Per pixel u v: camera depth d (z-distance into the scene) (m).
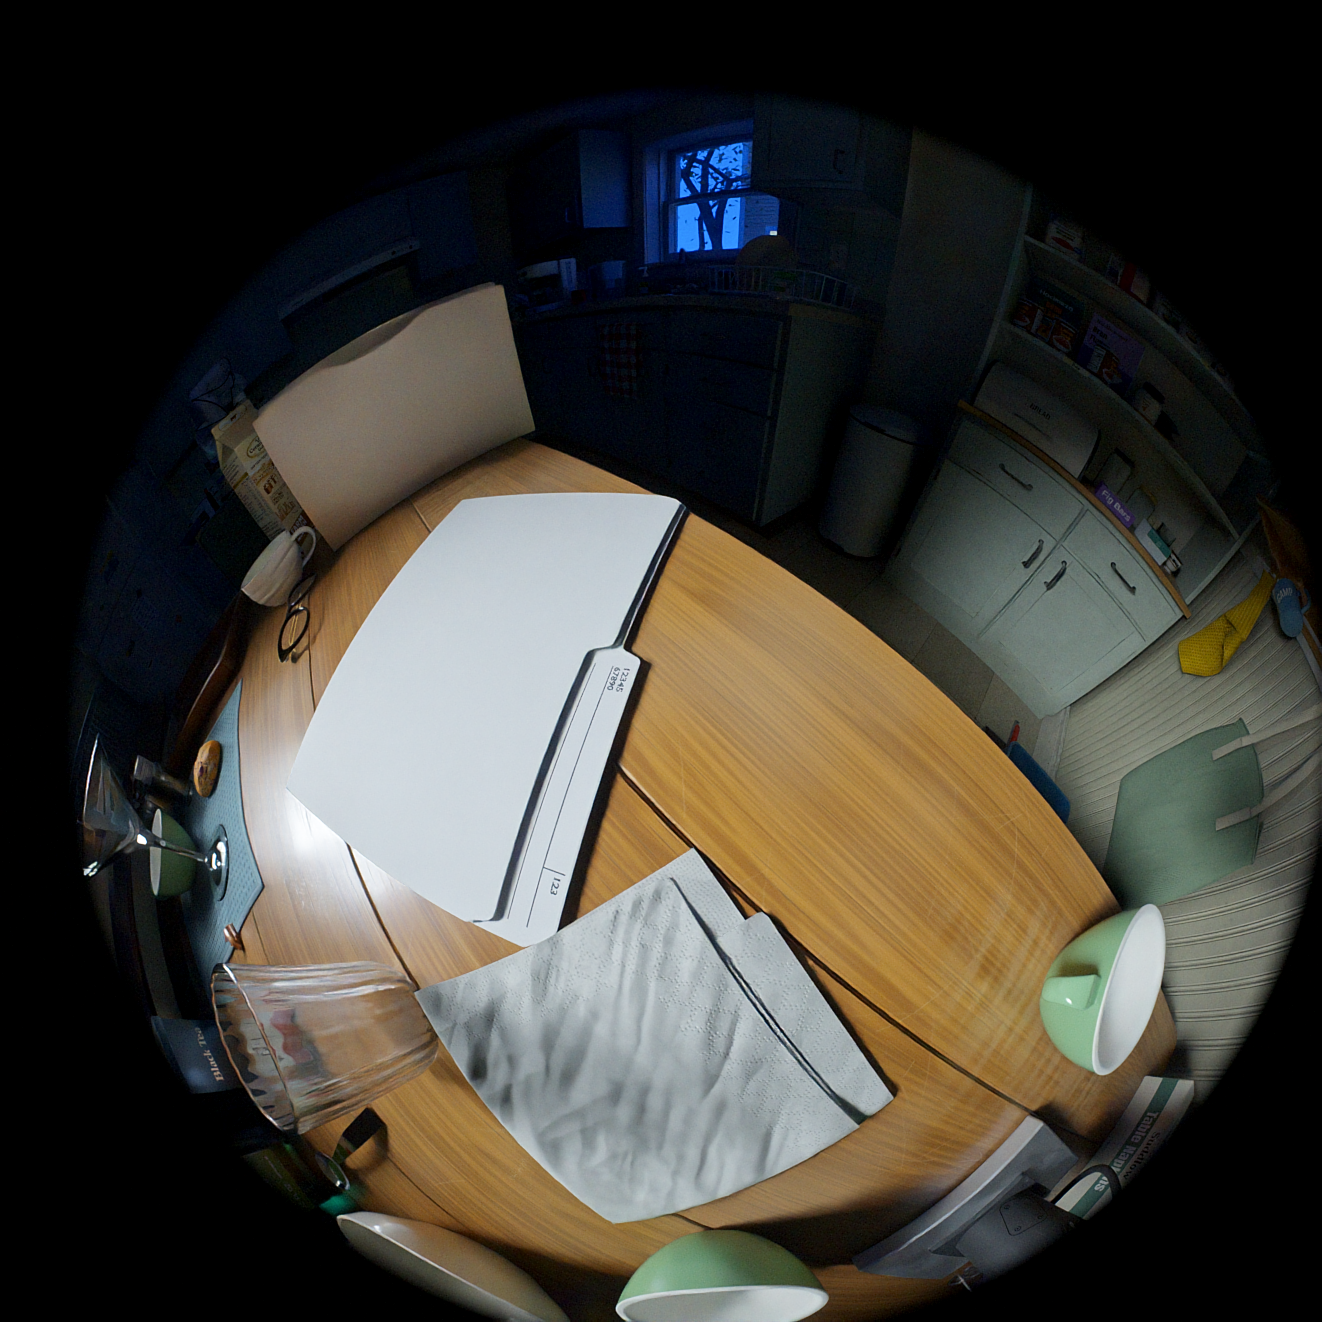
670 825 0.153
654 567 0.213
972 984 0.115
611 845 0.148
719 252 0.700
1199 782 0.182
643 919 0.132
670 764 0.164
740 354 0.688
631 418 1.183
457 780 0.152
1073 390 0.346
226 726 0.160
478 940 0.126
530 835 0.145
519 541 0.226
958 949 0.124
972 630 1.039
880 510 1.064
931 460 0.971
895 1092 0.093
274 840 0.128
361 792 0.146
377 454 0.221
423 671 0.179
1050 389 0.411
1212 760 0.160
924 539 0.974
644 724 0.172
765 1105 0.093
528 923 0.129
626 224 0.577
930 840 0.148
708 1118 0.090
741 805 0.157
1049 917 0.124
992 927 0.127
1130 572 0.437
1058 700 0.868
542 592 0.201
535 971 0.119
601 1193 0.061
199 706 0.146
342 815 0.139
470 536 0.234
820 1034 0.110
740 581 0.213
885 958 0.126
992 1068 0.088
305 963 0.098
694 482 1.245
